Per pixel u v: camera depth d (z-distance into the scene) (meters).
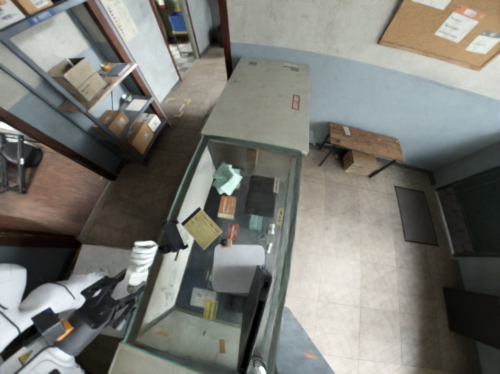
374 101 1.211
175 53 3.046
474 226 1.267
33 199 1.639
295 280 1.344
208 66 2.763
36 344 0.186
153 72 1.914
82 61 0.922
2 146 1.529
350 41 0.885
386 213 1.592
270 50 1.060
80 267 0.611
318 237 1.498
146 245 0.354
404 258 1.397
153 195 1.668
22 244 0.973
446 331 1.124
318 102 1.379
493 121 1.016
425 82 0.956
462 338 1.094
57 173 1.794
